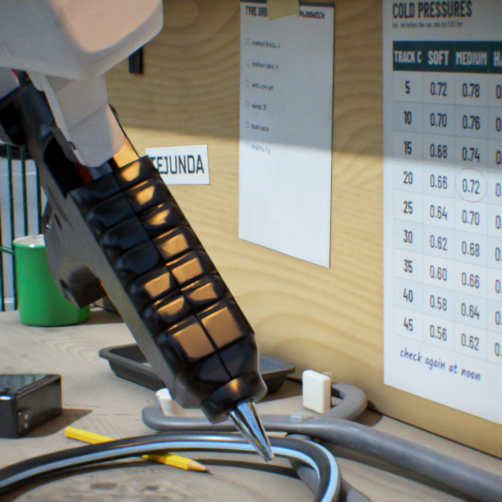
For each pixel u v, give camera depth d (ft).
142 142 4.808
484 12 3.227
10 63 1.567
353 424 3.324
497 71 3.207
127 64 4.852
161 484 3.208
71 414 3.805
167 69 4.601
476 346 3.364
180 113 4.552
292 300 4.067
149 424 3.511
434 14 3.384
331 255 3.870
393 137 3.572
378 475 3.241
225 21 4.249
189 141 4.516
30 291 4.913
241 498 3.102
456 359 3.435
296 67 3.929
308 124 3.904
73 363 4.385
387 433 3.257
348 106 3.734
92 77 1.447
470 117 3.305
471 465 3.044
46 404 3.722
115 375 4.224
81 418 3.764
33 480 3.253
